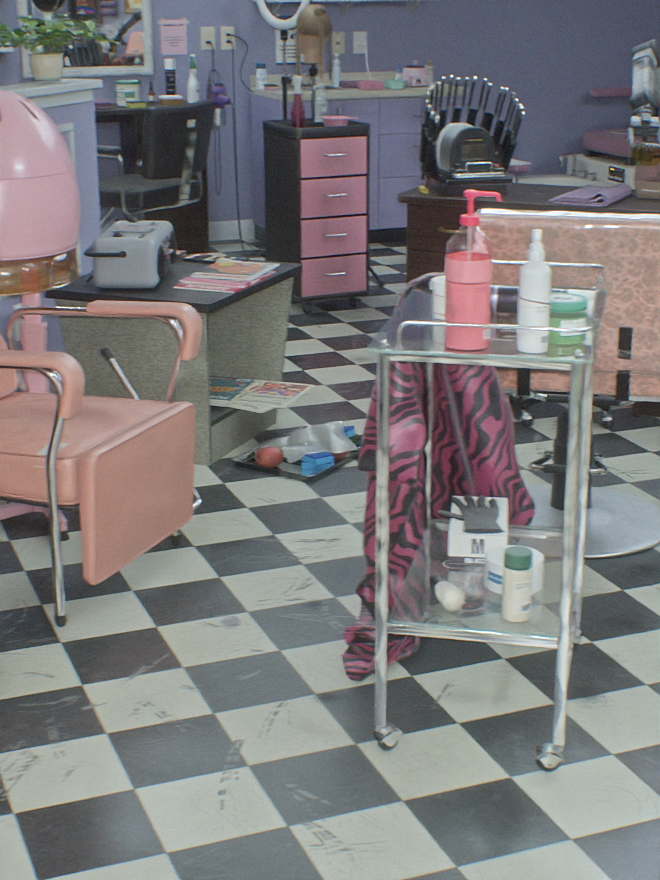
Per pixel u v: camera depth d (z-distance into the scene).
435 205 5.296
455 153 5.313
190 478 3.927
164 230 4.811
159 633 3.542
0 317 5.011
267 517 4.291
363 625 3.488
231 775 2.916
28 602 3.718
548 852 2.659
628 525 4.140
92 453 3.458
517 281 3.773
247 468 4.706
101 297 4.605
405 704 3.197
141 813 2.786
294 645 3.477
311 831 2.726
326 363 5.968
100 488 3.489
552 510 4.189
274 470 4.642
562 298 2.750
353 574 3.885
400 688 3.268
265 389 5.008
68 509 3.513
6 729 3.095
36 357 3.350
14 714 3.158
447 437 3.481
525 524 3.404
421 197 5.272
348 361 5.997
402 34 8.768
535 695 3.234
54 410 3.828
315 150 6.580
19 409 3.862
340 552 4.032
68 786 2.878
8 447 3.560
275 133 6.740
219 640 3.504
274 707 3.185
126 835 2.715
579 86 9.305
